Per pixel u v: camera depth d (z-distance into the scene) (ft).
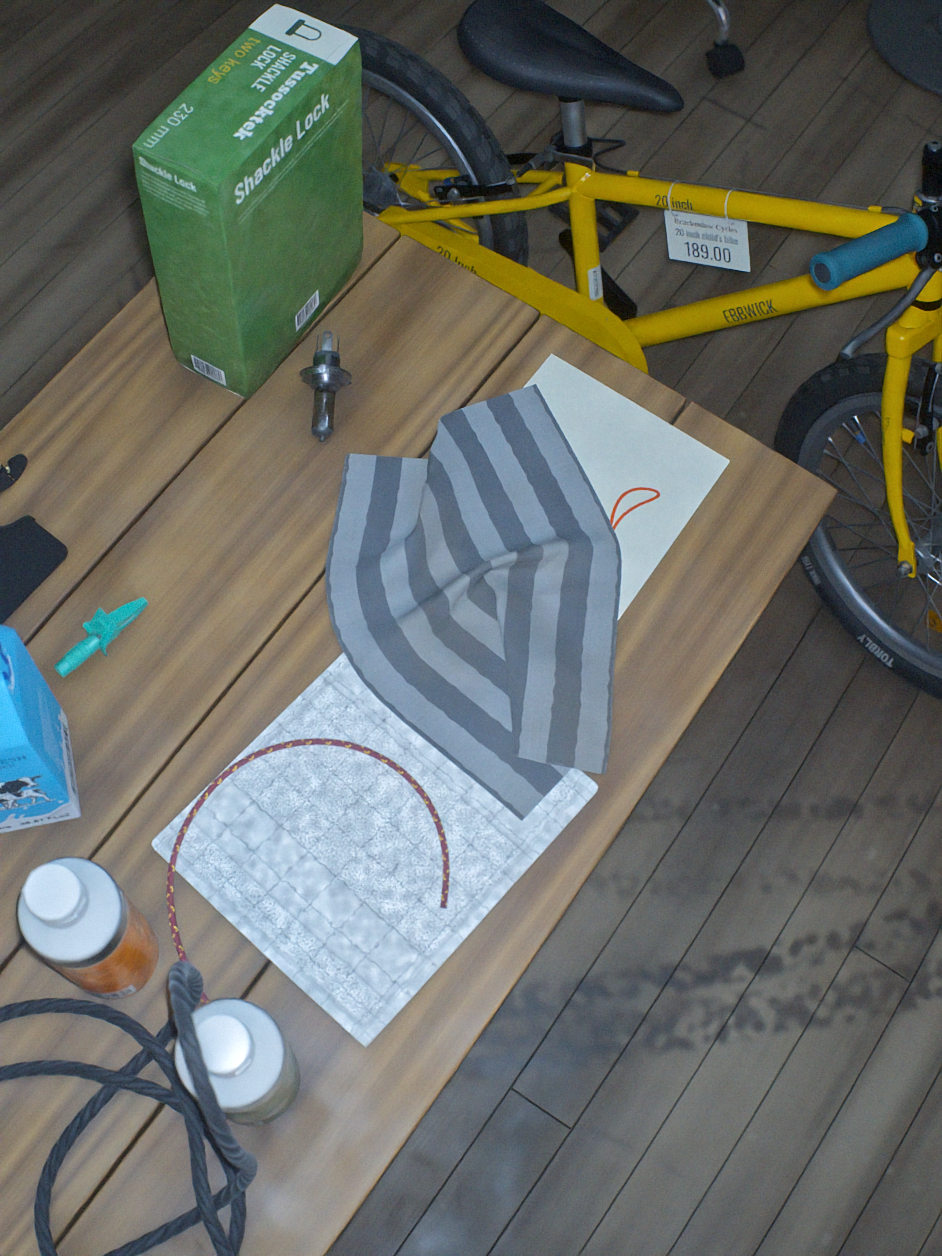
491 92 7.384
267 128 2.972
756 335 6.776
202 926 3.081
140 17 7.526
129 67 7.349
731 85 7.526
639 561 3.528
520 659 3.342
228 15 7.559
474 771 3.253
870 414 6.619
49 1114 2.883
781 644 6.071
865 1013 5.404
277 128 2.986
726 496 3.624
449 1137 5.128
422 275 3.875
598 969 5.432
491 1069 5.246
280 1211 2.830
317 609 3.424
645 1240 4.999
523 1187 5.063
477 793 3.235
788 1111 5.227
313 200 3.354
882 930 5.552
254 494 3.550
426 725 3.294
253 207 3.086
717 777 5.797
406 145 7.180
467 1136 5.134
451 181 5.576
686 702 3.374
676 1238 5.006
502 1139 5.136
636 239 6.989
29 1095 2.897
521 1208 5.029
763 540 3.575
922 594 6.217
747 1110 5.223
